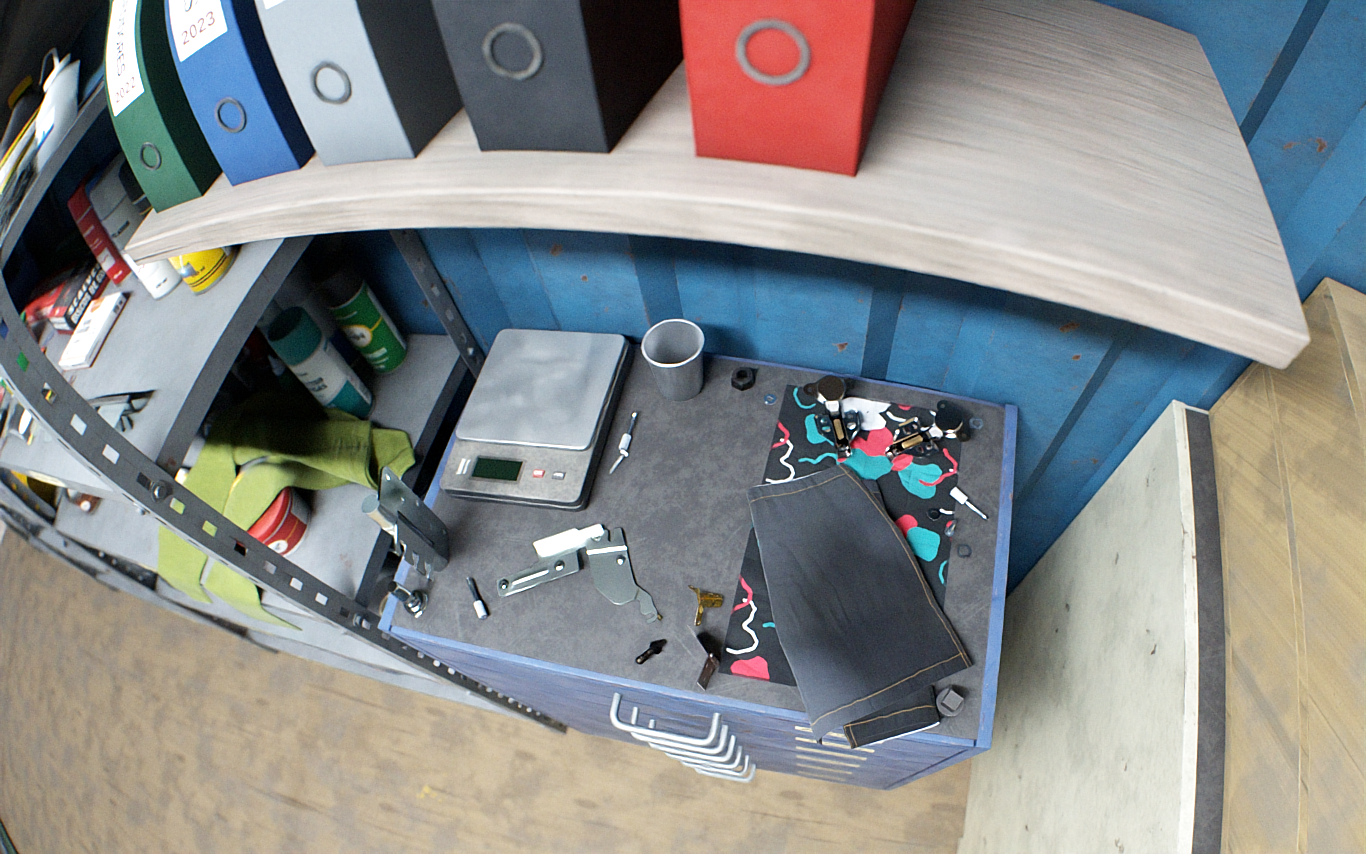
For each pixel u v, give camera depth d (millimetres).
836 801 1526
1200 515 723
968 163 263
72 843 1102
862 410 827
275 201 234
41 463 343
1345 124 415
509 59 199
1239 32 352
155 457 364
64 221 431
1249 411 677
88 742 1251
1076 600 1034
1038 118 284
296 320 603
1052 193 261
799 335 795
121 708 1325
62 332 396
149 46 99
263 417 712
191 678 1409
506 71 205
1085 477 1056
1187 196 275
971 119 277
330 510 735
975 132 273
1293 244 544
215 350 407
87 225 306
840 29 188
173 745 1333
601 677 690
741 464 787
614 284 738
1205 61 345
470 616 693
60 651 1316
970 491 803
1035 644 1212
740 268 731
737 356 904
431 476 1110
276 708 1429
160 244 234
